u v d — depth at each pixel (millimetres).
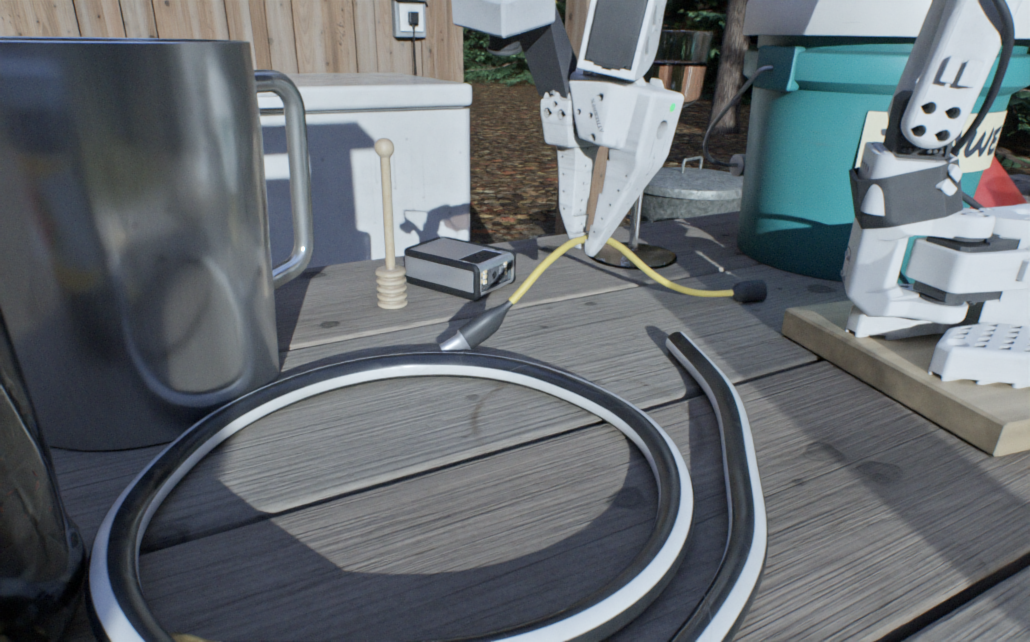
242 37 2149
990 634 214
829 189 501
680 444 311
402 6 2289
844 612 221
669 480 263
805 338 406
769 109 525
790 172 518
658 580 217
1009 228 337
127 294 269
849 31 447
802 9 465
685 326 439
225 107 276
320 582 229
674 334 393
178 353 290
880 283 353
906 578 235
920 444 314
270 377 345
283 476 283
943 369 331
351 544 246
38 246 252
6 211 246
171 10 2035
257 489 275
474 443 309
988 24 281
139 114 247
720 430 307
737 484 262
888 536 255
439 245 510
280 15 2176
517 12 306
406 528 255
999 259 331
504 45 326
